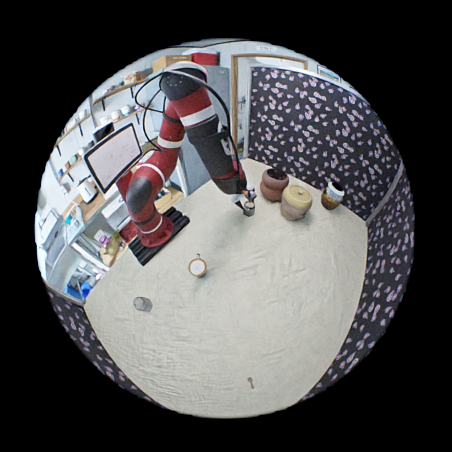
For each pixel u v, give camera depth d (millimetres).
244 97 1955
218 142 325
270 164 1154
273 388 300
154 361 386
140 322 496
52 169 428
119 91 595
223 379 356
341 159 693
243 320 522
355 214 849
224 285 617
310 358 371
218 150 343
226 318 530
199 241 752
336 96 382
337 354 334
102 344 365
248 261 682
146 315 520
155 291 593
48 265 544
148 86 782
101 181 313
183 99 210
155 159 472
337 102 414
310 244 720
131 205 448
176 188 2004
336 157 713
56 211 665
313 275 616
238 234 772
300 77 430
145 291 590
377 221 626
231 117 1593
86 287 1077
